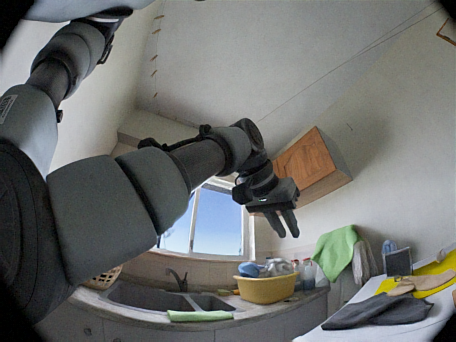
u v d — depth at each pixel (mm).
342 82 1007
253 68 1017
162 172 93
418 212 376
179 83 1107
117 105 856
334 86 1058
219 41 833
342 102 1095
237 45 862
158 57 885
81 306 138
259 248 1314
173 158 117
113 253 53
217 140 177
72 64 69
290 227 293
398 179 556
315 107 1275
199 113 1382
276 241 1357
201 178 144
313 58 886
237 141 190
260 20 690
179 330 276
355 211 786
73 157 498
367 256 531
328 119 1225
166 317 319
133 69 822
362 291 310
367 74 836
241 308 524
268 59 946
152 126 1253
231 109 1351
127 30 454
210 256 1150
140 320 238
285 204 256
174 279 815
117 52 511
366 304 181
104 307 203
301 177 977
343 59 828
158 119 1331
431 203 306
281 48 860
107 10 69
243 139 205
